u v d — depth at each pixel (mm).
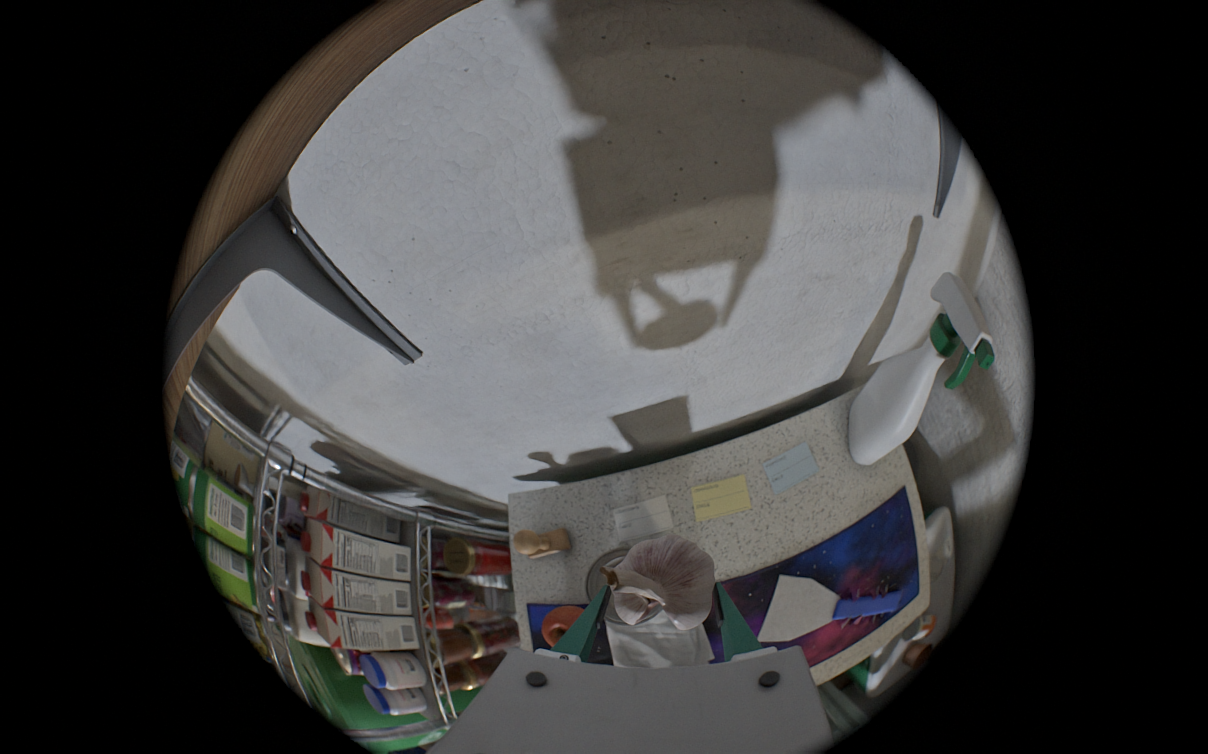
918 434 512
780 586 213
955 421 306
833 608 162
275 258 67
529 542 281
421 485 445
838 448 271
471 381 221
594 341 203
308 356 156
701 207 126
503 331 182
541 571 322
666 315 191
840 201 111
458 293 151
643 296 175
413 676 174
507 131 85
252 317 98
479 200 110
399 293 140
